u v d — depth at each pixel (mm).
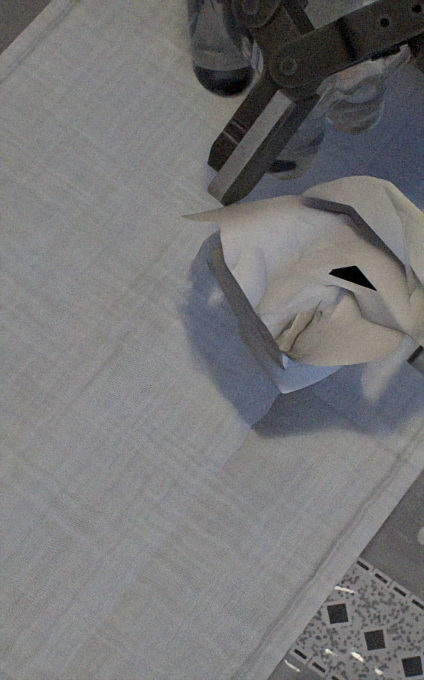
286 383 428
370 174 560
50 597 503
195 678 494
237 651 498
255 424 525
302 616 502
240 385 530
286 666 498
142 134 565
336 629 502
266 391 529
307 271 394
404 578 508
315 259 396
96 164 560
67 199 555
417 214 394
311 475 518
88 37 580
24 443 520
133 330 534
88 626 500
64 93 570
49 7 585
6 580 505
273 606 503
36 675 494
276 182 558
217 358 534
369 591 507
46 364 532
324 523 513
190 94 571
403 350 535
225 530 511
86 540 511
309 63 376
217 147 397
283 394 529
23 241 549
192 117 568
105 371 529
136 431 524
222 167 394
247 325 411
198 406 527
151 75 574
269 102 384
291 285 392
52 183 557
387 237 385
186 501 516
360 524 513
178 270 543
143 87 572
